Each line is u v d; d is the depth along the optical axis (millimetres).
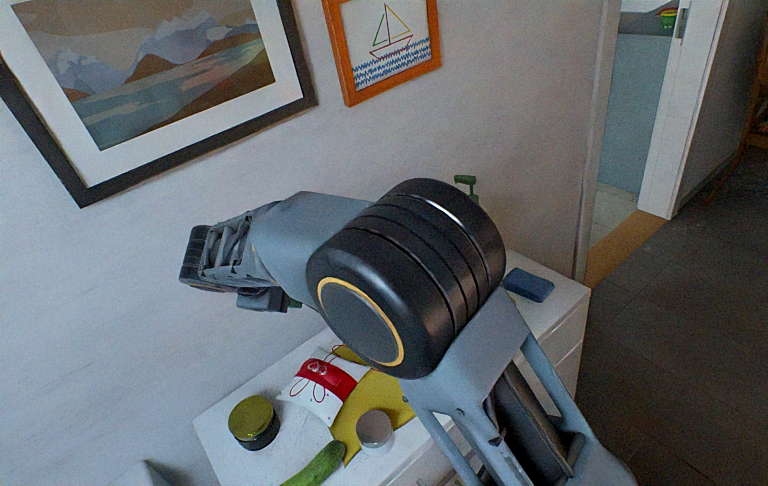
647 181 2353
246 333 941
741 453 1429
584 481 281
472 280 244
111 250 708
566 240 1722
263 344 982
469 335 247
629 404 1619
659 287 2016
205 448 857
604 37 1292
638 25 2262
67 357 732
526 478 257
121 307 754
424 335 220
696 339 1777
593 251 2264
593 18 1256
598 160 1577
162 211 733
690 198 2459
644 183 2372
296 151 842
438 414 825
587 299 1008
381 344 242
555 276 1046
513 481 259
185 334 851
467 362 243
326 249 239
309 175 881
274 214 325
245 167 791
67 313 704
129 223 708
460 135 1108
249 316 928
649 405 1603
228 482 795
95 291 717
